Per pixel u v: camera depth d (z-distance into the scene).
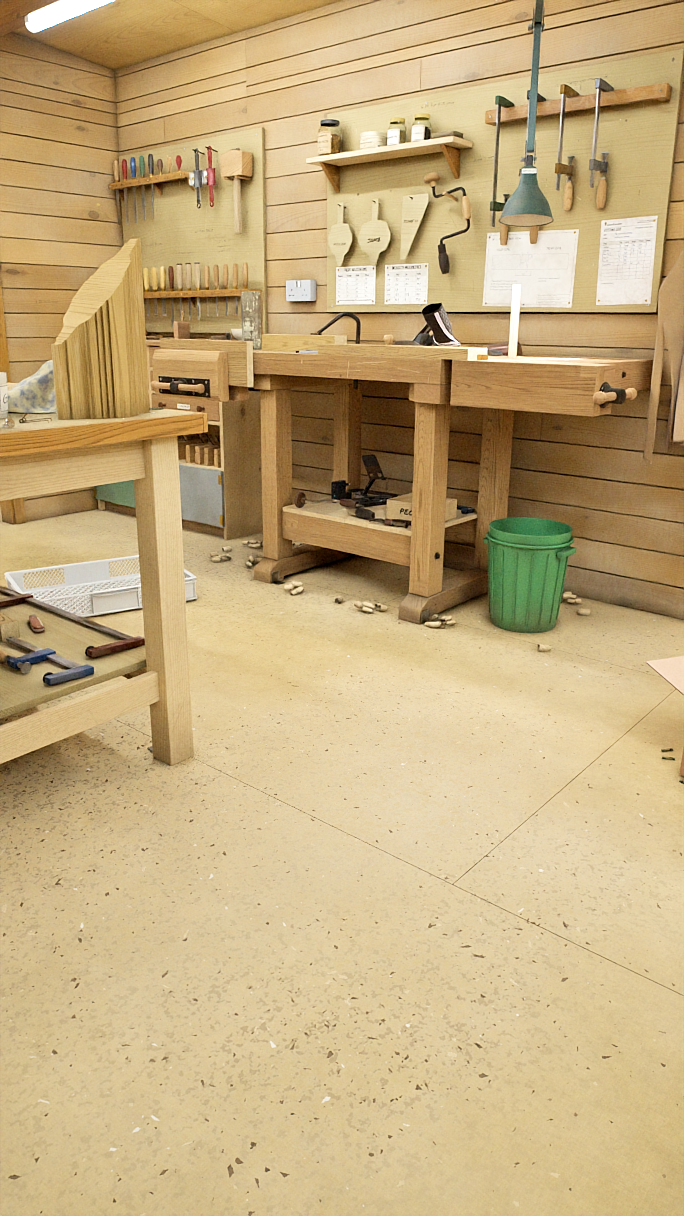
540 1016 1.247
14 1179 0.994
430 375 2.598
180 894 1.512
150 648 1.892
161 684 1.898
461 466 3.397
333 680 2.431
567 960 1.359
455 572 3.500
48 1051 1.176
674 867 1.596
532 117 2.361
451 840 1.679
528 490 3.228
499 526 2.915
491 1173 1.009
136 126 4.144
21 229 3.972
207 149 3.782
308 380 3.251
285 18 3.425
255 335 3.326
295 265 3.703
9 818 1.737
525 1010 1.258
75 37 3.763
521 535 2.693
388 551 3.000
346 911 1.472
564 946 1.390
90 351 1.591
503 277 3.063
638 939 1.406
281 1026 1.226
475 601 3.135
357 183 3.371
